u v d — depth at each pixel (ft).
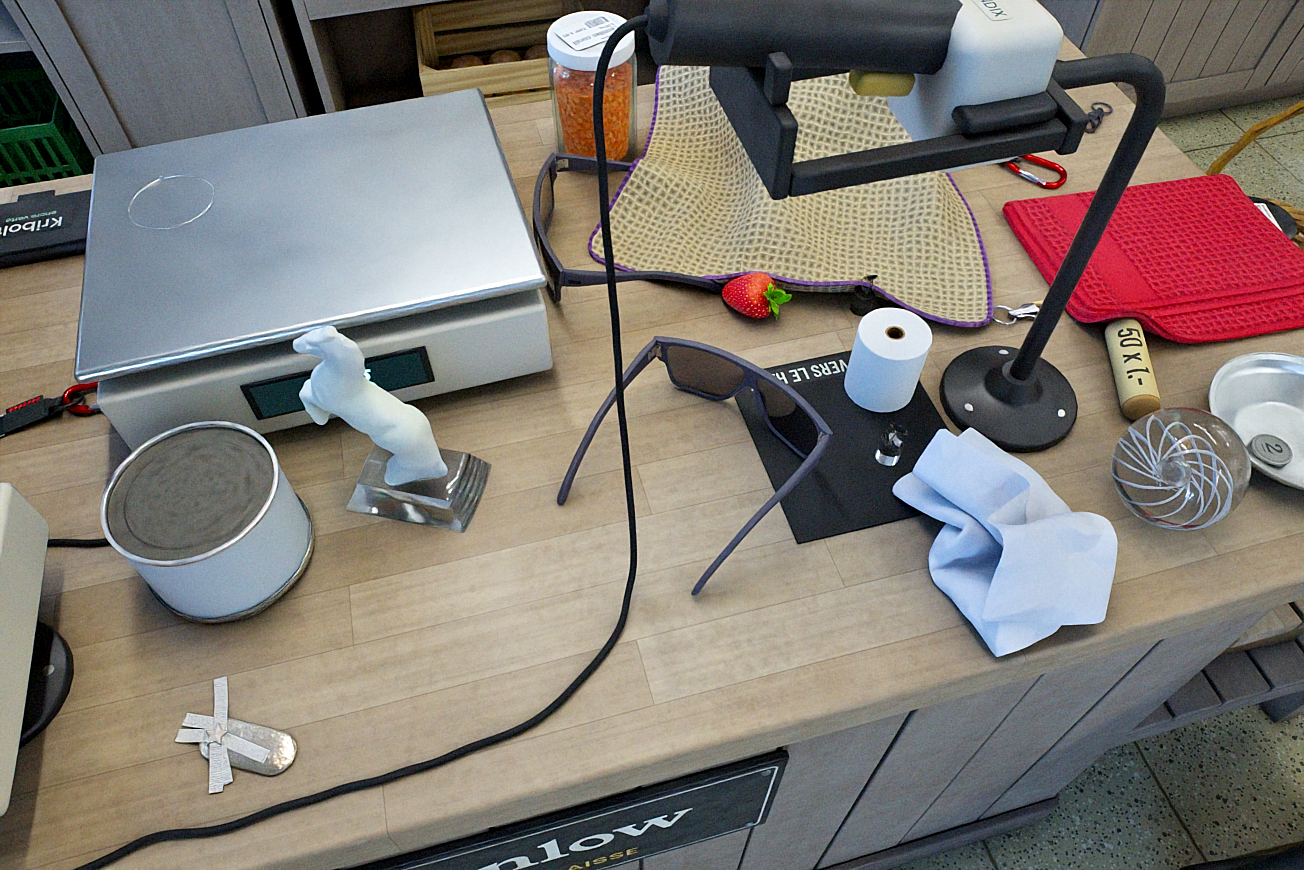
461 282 2.000
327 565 1.948
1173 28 6.997
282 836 1.620
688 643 1.835
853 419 2.171
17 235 2.511
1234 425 2.149
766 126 1.278
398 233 2.097
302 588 1.916
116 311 1.951
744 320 2.378
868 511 2.016
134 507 1.759
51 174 6.569
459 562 1.950
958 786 3.531
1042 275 2.471
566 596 1.899
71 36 5.712
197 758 1.703
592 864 2.848
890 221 2.564
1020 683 2.638
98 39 5.789
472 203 2.161
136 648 1.836
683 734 1.725
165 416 1.973
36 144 6.728
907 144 1.336
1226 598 1.890
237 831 1.624
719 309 2.403
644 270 2.469
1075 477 2.074
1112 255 2.468
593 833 2.578
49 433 2.165
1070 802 4.547
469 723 1.741
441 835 1.703
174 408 1.964
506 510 2.028
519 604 1.889
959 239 2.519
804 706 1.757
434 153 2.276
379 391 1.832
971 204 2.650
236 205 2.159
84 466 2.107
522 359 2.161
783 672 1.798
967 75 1.304
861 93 1.378
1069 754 3.616
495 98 6.925
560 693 1.775
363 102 7.587
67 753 1.708
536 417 2.187
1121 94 2.986
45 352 2.322
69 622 1.870
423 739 1.723
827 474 2.076
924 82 1.400
